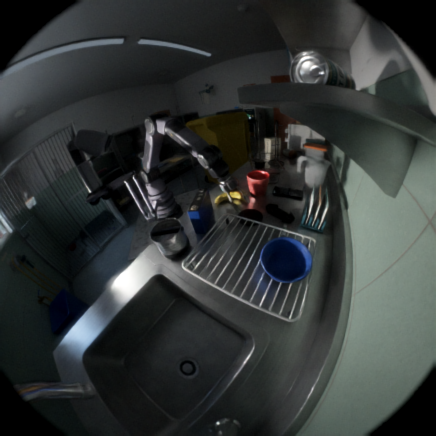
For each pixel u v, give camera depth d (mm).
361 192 251
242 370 187
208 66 2010
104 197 285
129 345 349
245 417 98
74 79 646
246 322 269
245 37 895
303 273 273
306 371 136
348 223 306
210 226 534
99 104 1652
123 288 377
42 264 918
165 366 313
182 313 473
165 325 438
